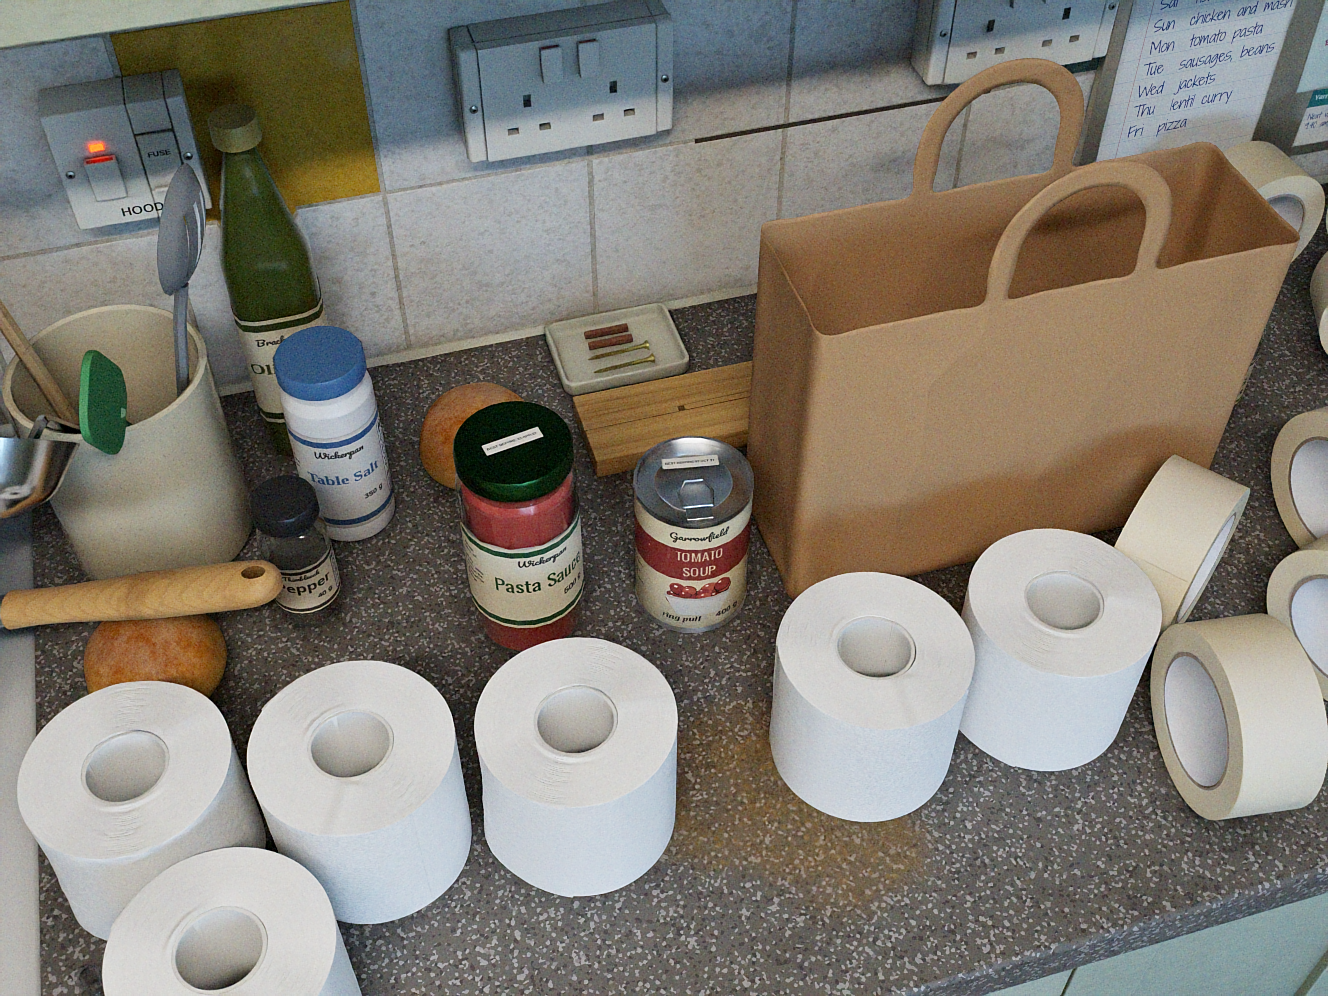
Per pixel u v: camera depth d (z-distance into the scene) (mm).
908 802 890
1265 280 906
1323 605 964
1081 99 902
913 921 854
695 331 1196
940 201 928
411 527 1055
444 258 1119
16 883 897
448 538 1048
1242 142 1261
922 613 877
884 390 878
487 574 923
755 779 917
